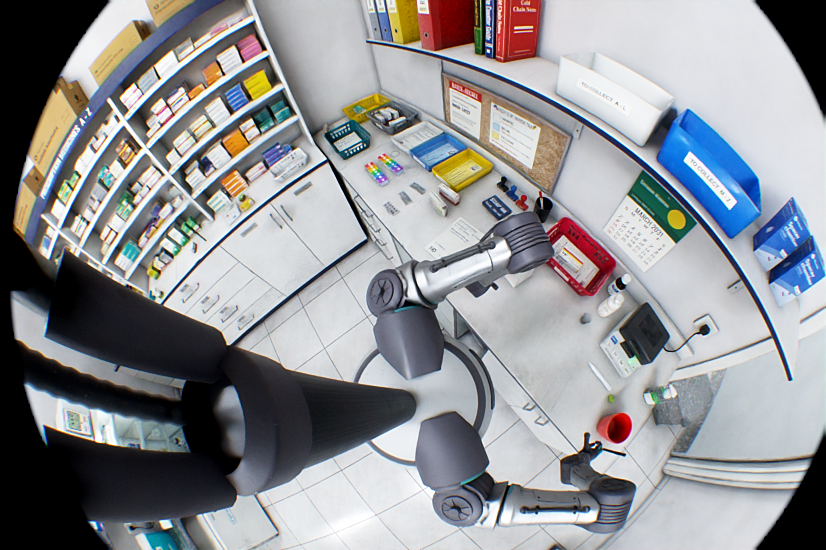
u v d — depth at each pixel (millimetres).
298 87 1186
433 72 1037
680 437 1146
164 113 598
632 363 714
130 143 546
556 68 537
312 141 1339
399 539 1152
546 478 1273
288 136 1394
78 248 444
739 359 418
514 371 805
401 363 372
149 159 762
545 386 770
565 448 875
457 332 1564
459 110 1091
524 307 895
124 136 534
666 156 324
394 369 375
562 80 412
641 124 332
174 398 58
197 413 69
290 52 971
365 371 395
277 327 1902
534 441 1405
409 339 385
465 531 1158
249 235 1278
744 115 180
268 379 71
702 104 274
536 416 978
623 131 380
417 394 349
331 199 1529
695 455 843
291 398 77
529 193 1085
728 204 240
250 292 1567
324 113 1447
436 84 1091
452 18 538
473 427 348
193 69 640
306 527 1175
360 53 1239
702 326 561
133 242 833
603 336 813
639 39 299
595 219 858
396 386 358
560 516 235
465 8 520
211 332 67
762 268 229
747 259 245
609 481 260
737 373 950
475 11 458
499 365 984
